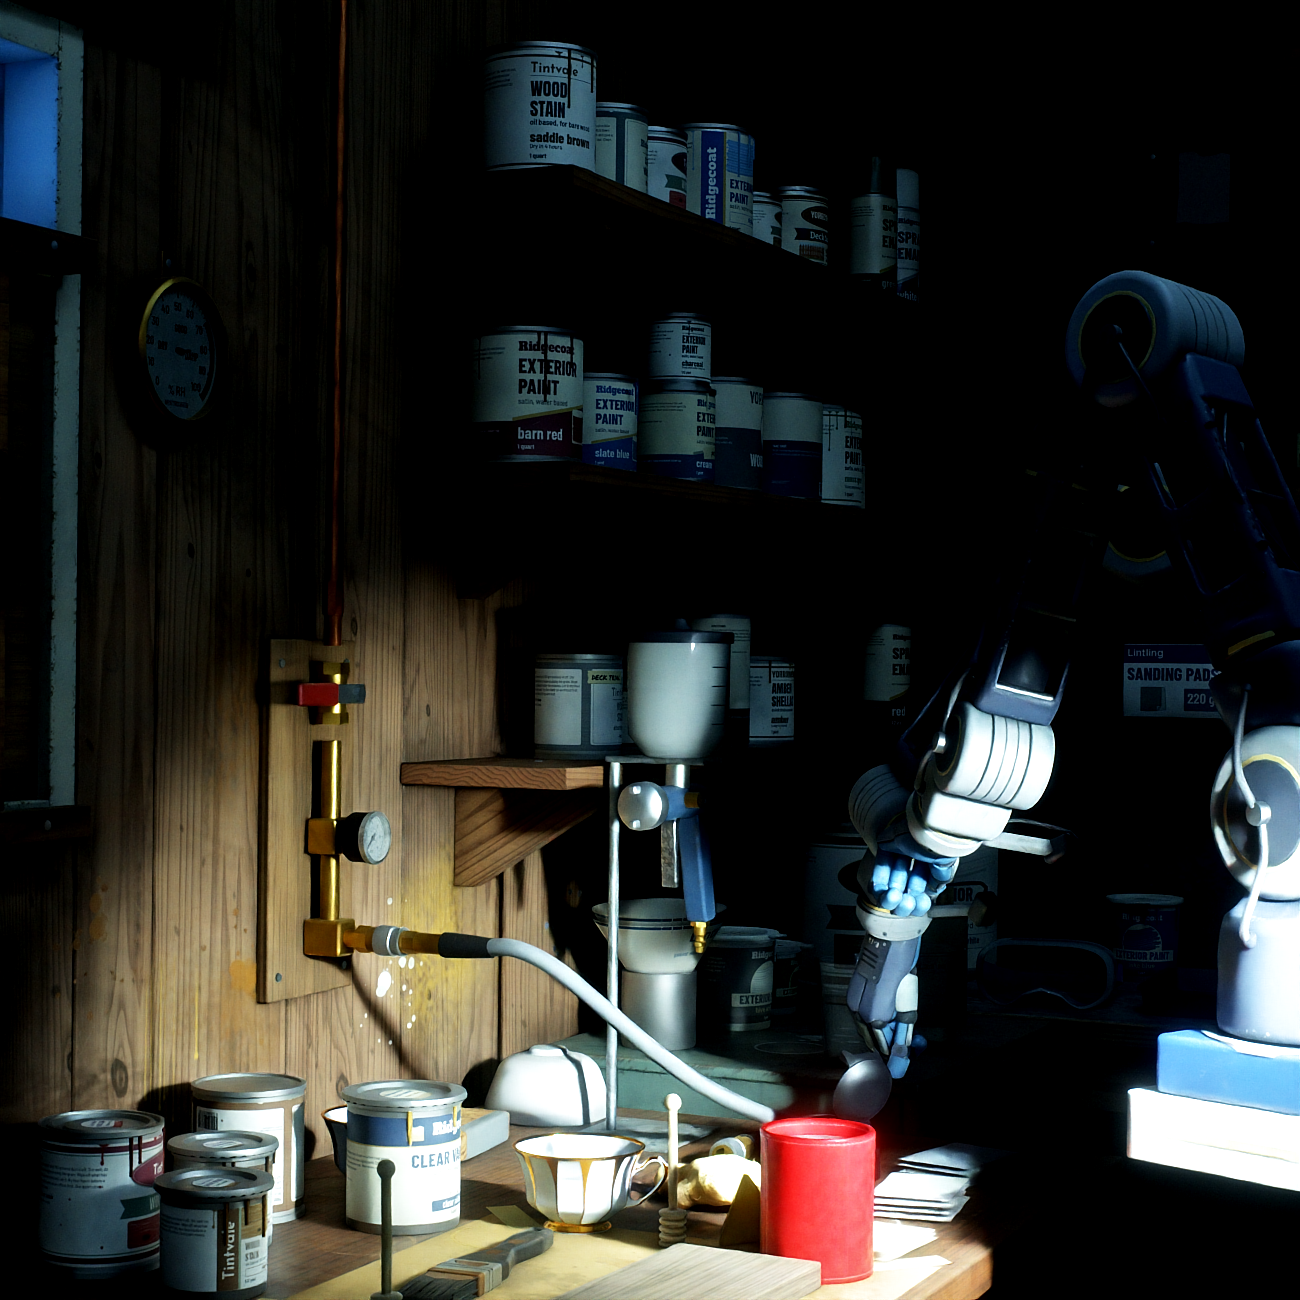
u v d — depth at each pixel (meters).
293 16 2.071
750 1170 1.911
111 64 1.851
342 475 2.077
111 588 1.857
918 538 3.088
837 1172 1.690
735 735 2.586
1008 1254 1.835
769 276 2.663
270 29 2.040
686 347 2.487
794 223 2.785
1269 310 3.082
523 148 2.235
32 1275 1.688
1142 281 1.735
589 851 2.584
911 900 1.970
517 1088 2.259
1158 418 1.716
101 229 1.842
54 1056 1.800
